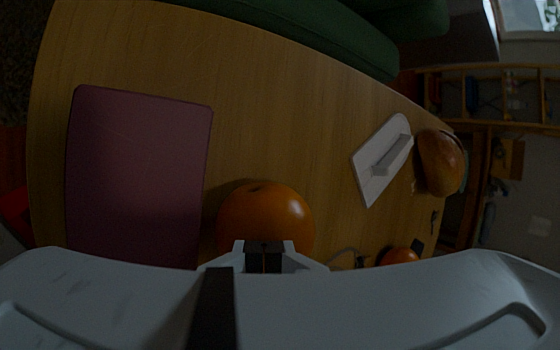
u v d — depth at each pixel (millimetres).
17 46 368
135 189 100
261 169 189
